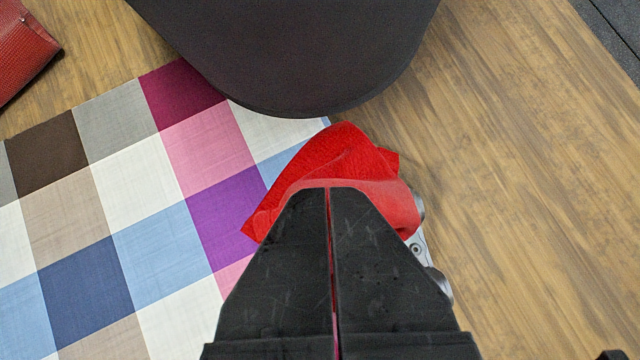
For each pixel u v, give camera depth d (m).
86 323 0.304
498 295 0.284
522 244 0.291
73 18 0.382
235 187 0.321
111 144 0.342
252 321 0.103
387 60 0.264
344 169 0.298
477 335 0.279
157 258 0.312
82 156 0.341
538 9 0.339
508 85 0.324
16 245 0.326
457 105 0.324
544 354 0.272
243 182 0.322
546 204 0.297
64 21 0.382
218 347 0.091
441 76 0.331
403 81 0.333
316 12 0.173
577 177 0.300
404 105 0.328
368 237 0.129
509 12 0.341
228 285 0.302
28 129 0.353
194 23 0.186
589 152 0.304
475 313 0.282
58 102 0.360
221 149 0.331
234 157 0.328
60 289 0.313
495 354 0.275
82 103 0.355
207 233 0.313
